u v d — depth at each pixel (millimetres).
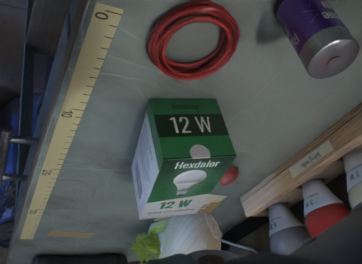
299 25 218
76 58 246
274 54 286
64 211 451
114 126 322
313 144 428
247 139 394
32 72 842
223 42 257
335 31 203
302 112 370
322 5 217
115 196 446
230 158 283
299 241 455
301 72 313
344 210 413
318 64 213
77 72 257
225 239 705
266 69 299
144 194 328
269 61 291
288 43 278
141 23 233
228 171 418
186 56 267
